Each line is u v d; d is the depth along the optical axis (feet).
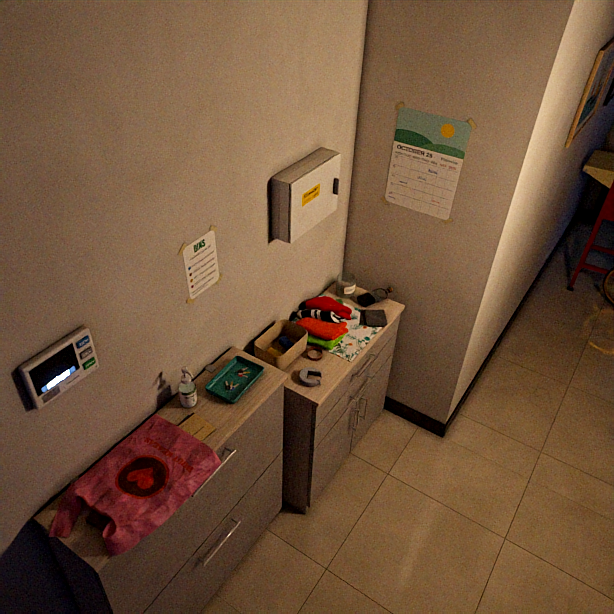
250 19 5.242
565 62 6.563
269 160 6.355
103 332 5.165
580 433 10.203
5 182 3.835
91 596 5.702
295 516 8.780
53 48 3.768
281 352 7.783
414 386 9.817
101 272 4.865
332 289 9.010
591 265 13.130
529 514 8.906
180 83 4.813
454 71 6.696
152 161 4.876
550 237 12.779
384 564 8.216
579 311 13.016
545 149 7.725
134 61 4.339
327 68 6.651
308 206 6.904
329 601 7.792
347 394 8.083
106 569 5.128
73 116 4.077
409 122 7.340
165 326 5.901
